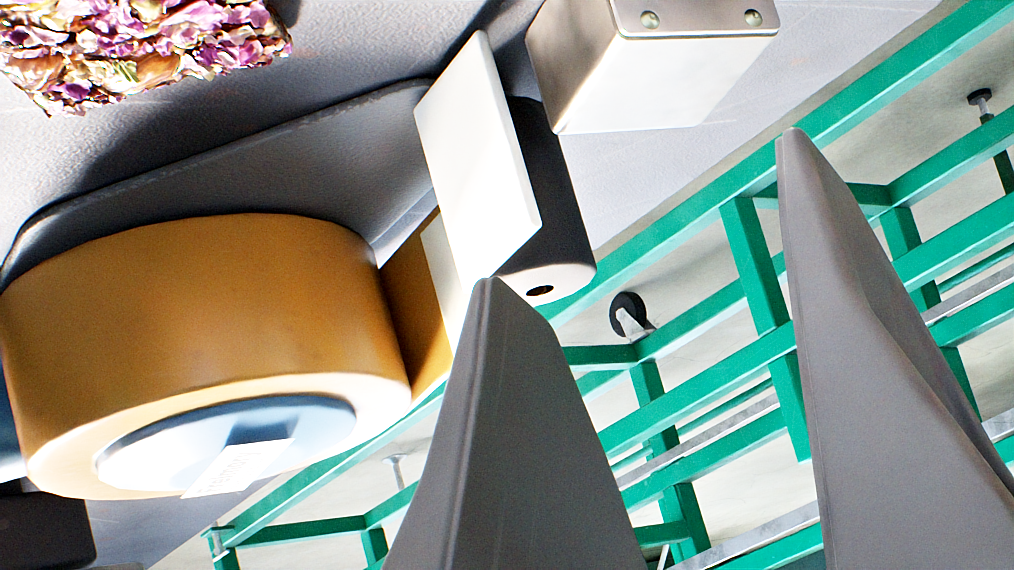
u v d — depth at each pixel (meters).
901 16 0.462
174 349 0.422
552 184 0.418
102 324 0.423
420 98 0.413
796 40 0.456
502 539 0.168
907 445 0.135
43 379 0.429
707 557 3.009
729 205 2.551
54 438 0.426
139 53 0.343
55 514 0.576
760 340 2.525
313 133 0.414
